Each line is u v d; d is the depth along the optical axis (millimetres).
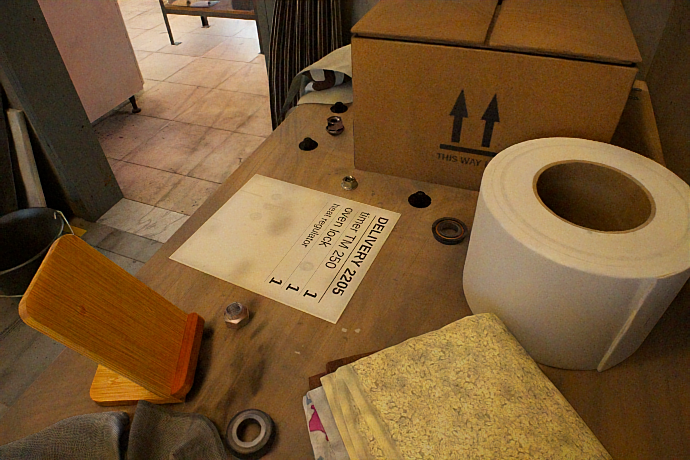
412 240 433
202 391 326
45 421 311
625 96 367
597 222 359
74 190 1700
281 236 443
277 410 313
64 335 259
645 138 549
